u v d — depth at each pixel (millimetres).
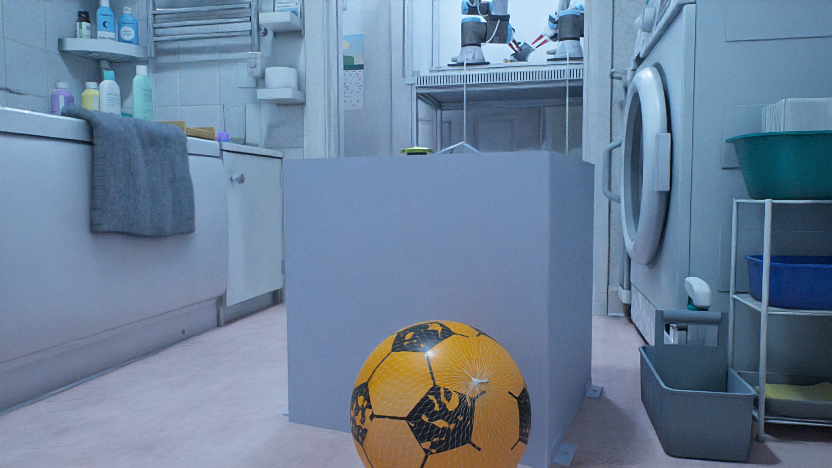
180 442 902
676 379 949
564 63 2449
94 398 1099
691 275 1072
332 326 936
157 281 1364
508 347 820
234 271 1726
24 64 1836
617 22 1796
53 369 1128
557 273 839
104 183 1158
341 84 2127
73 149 1132
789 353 1048
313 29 1976
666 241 1172
